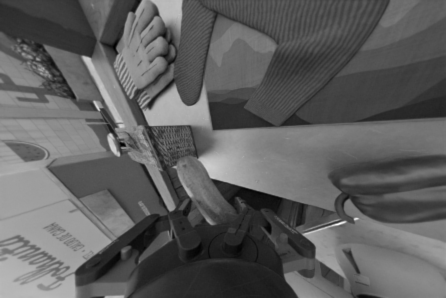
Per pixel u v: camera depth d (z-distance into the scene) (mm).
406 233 232
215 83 200
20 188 1314
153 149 231
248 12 134
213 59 183
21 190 1321
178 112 293
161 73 231
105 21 267
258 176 240
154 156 242
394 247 255
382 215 96
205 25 165
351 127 132
